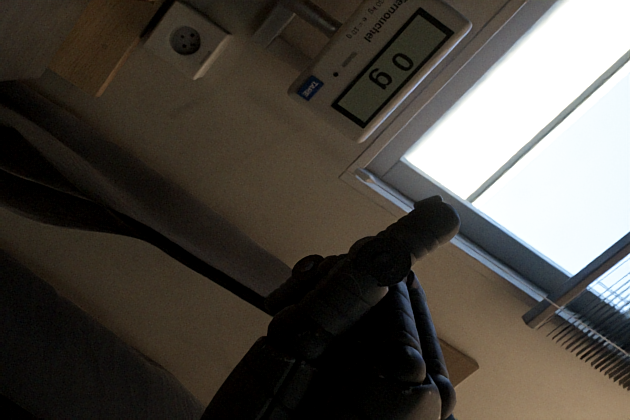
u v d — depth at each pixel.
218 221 0.742
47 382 0.752
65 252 0.858
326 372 0.130
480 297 0.821
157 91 0.754
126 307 0.884
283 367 0.127
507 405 0.885
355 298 0.133
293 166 0.775
